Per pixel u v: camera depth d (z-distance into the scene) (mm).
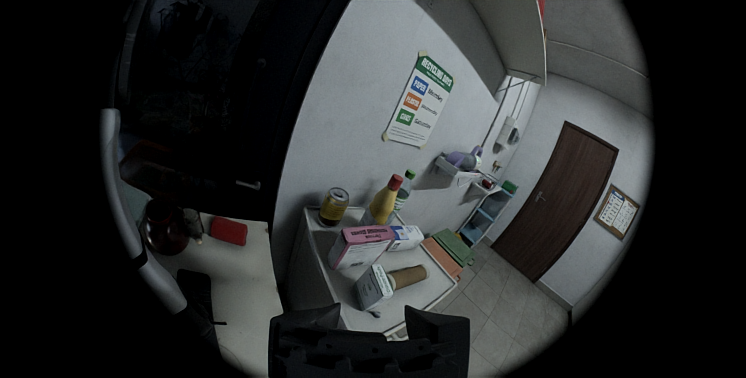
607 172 738
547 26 980
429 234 1265
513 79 955
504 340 368
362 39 372
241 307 121
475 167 780
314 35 335
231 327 74
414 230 468
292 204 456
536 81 688
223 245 210
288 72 348
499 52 699
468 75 638
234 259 201
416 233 456
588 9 404
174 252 106
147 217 84
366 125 481
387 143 551
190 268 113
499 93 882
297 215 482
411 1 384
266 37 288
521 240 1458
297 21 307
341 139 458
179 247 121
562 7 638
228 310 100
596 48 604
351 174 527
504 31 523
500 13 440
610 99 774
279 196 423
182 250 127
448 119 677
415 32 433
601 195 736
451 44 521
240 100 317
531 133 1764
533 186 1582
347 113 436
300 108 374
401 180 396
